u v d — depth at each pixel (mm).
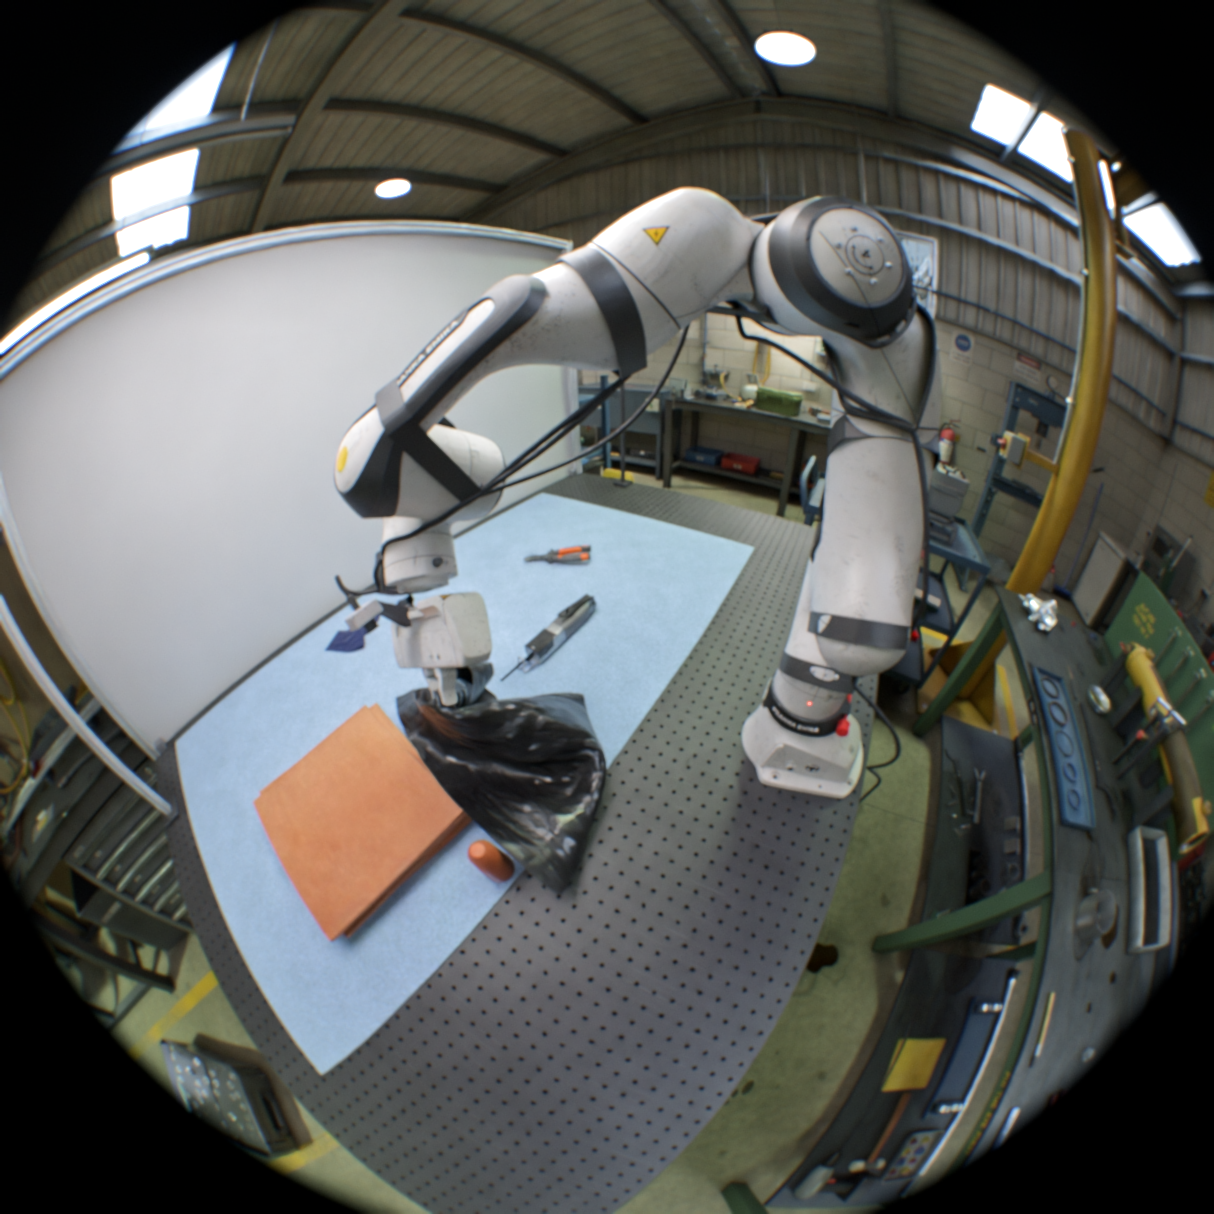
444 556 399
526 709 481
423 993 262
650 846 462
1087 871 197
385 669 724
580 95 1387
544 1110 143
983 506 2095
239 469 557
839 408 285
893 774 1257
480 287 901
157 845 394
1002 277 1296
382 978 262
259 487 617
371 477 259
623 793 532
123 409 241
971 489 2544
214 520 535
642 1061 211
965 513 2687
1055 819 326
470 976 296
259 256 352
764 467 3748
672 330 258
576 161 2435
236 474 554
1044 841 340
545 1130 115
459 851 441
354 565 924
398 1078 140
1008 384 1829
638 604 895
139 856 320
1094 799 302
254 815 406
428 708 408
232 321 389
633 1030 249
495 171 2566
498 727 440
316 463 732
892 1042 331
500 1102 145
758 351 3099
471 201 3147
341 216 2271
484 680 537
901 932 637
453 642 341
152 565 409
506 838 415
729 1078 181
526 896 399
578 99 1448
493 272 906
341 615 870
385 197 2304
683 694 686
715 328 3178
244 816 398
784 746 500
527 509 1344
